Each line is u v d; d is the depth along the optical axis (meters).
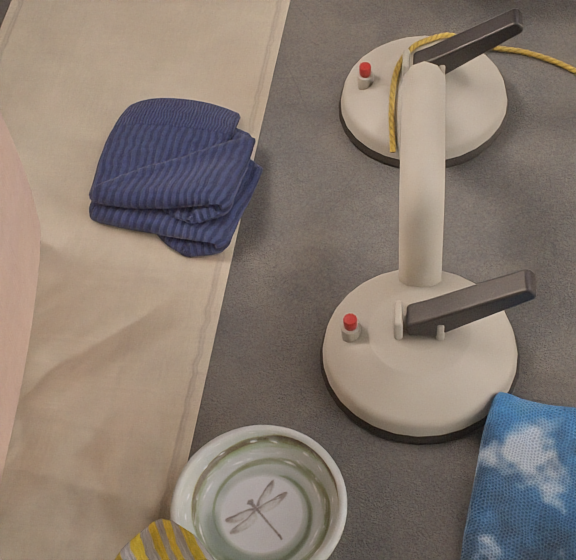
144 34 0.887
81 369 0.712
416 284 0.694
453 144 0.774
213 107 0.820
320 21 0.882
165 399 0.694
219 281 0.743
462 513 0.638
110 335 0.725
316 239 0.758
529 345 0.698
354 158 0.798
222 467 0.652
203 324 0.725
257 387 0.695
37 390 0.706
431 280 0.692
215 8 0.899
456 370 0.659
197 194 0.745
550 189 0.768
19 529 0.653
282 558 0.621
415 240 0.669
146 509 0.653
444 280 0.703
